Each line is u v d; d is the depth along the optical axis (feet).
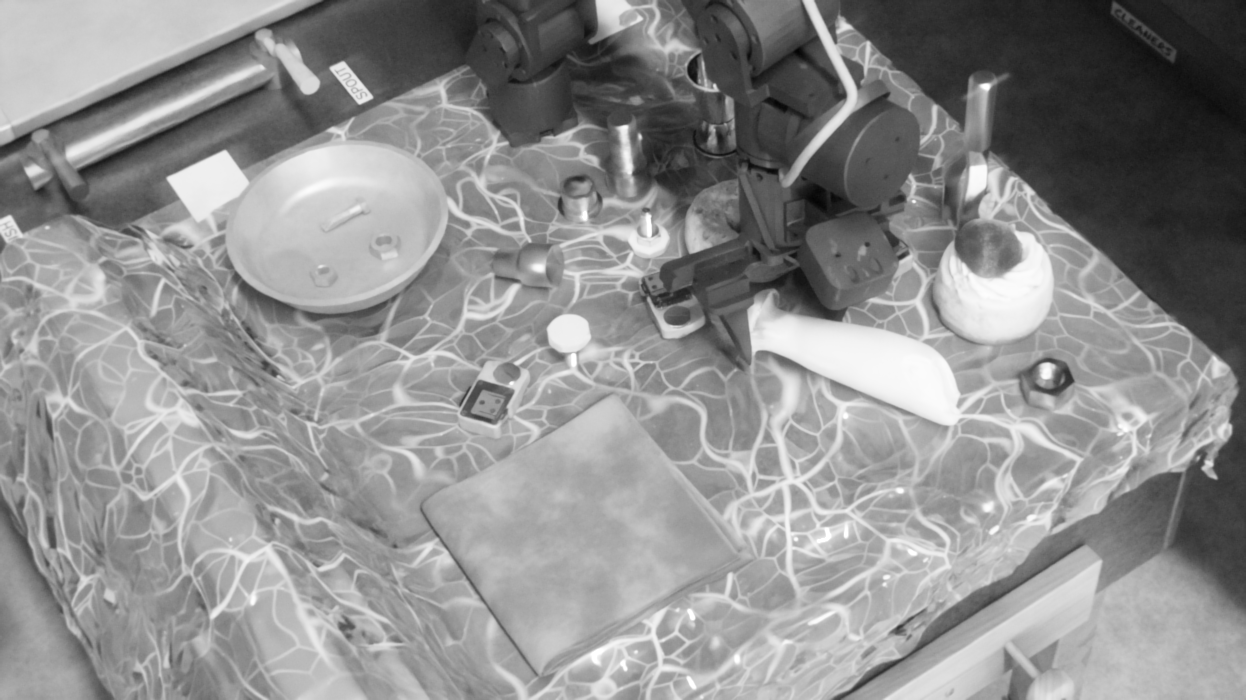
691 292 3.953
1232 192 8.487
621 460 4.030
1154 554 4.665
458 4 5.017
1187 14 8.650
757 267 4.287
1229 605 7.187
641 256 4.418
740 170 3.830
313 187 4.520
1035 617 4.321
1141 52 9.075
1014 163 8.670
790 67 3.663
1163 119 8.791
